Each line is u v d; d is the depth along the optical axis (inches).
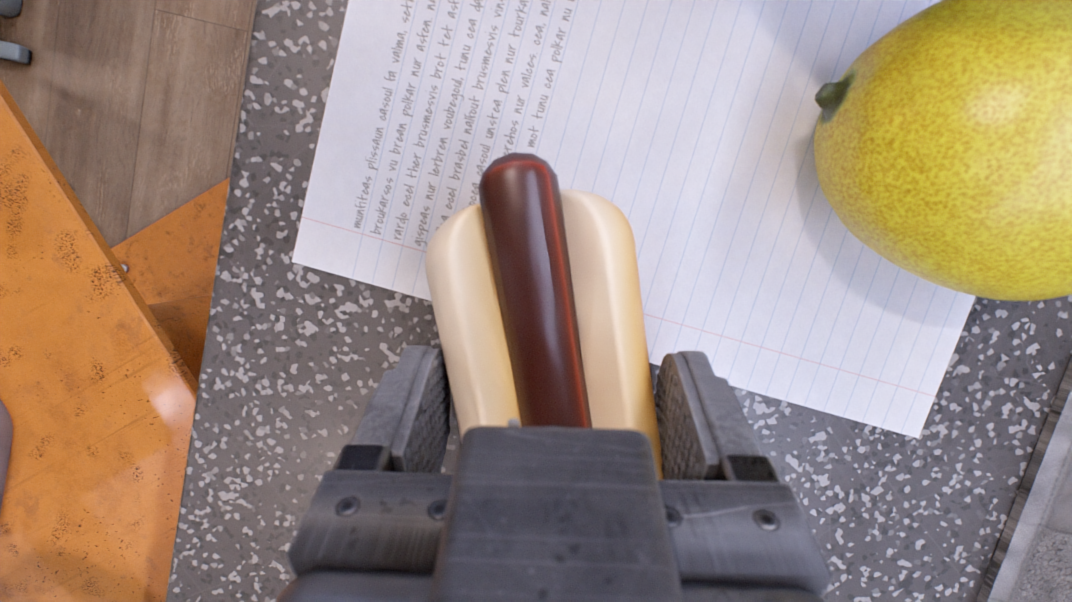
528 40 6.83
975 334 7.24
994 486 7.53
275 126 7.05
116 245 43.40
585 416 6.09
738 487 3.98
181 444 15.79
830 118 5.64
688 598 3.26
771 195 7.03
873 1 6.68
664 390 6.22
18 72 41.69
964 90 4.53
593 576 2.52
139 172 42.55
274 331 7.43
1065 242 4.65
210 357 7.50
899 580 7.75
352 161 7.08
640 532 2.72
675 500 3.89
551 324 5.71
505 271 5.56
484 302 5.73
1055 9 4.42
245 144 7.09
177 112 41.85
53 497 16.11
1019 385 7.32
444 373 6.47
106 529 16.22
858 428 7.45
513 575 2.53
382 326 7.39
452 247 5.37
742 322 7.27
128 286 15.35
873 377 7.33
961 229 4.91
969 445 7.45
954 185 4.71
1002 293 5.40
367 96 6.96
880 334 7.25
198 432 7.66
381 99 6.96
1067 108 4.23
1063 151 4.30
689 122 6.92
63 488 16.06
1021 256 4.87
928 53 4.76
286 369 7.50
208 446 7.68
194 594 8.01
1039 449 7.37
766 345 7.30
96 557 16.36
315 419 7.60
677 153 6.98
